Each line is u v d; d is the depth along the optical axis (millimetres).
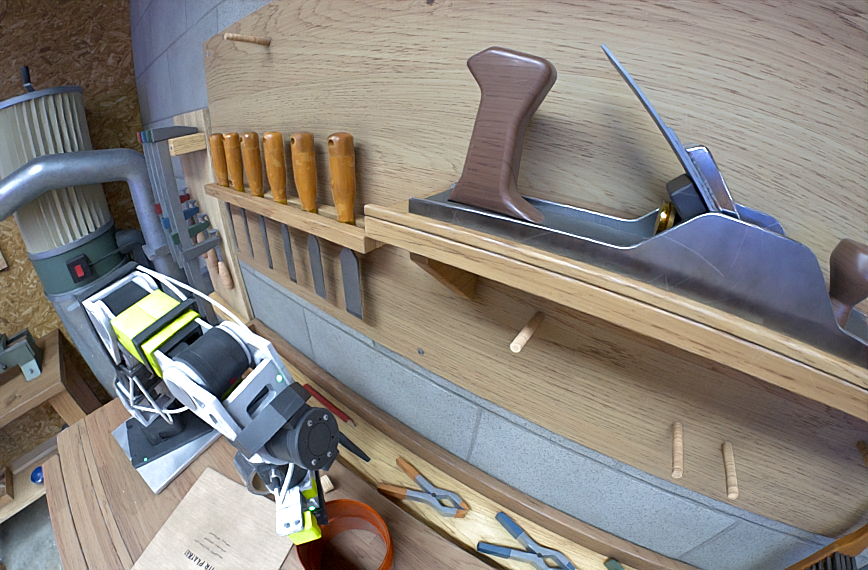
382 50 282
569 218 225
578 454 367
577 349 294
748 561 241
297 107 389
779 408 180
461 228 197
